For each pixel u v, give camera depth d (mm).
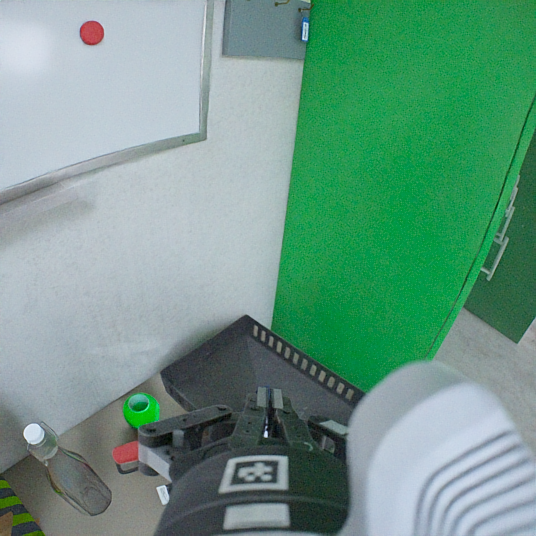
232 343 819
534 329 1981
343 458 157
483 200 517
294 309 967
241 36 479
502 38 387
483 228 536
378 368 840
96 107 376
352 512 58
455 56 441
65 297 480
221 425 176
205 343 738
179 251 634
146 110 435
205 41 438
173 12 378
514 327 1843
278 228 859
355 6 506
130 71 385
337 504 74
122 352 629
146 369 707
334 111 645
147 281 604
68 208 425
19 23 264
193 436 158
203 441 176
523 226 1636
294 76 644
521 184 1570
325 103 650
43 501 458
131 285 579
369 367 860
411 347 746
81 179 422
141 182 503
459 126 493
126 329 613
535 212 1551
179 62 432
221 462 95
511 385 1588
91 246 482
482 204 521
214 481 85
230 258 765
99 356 585
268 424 205
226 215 690
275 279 965
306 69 641
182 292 692
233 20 450
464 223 559
